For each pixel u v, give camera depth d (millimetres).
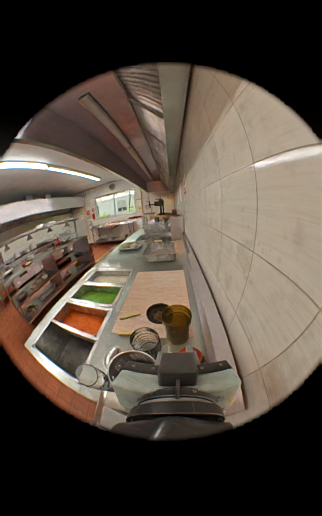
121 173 1890
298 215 66
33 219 2325
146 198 4568
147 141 1110
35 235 2566
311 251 53
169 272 717
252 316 154
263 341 105
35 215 2345
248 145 106
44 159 873
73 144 573
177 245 1197
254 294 160
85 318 416
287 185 70
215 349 197
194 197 624
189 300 479
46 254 1377
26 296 800
